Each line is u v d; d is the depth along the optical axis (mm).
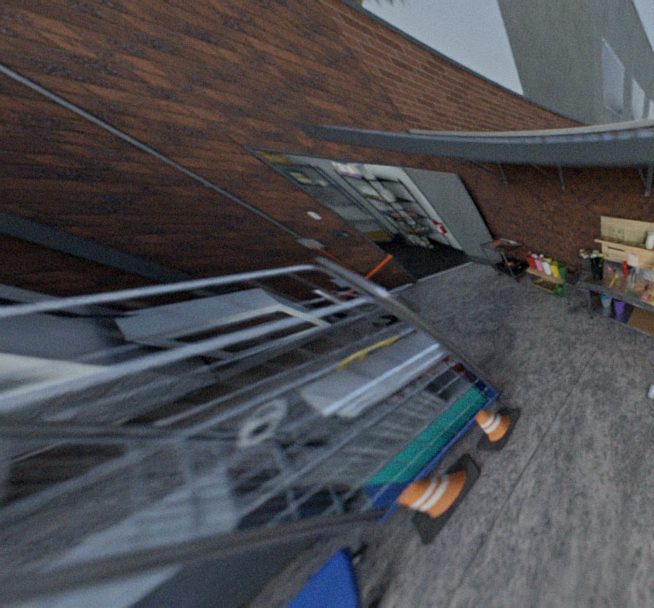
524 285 3653
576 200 2347
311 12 2694
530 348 2385
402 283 3603
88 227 2287
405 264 4403
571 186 2267
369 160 3033
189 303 2203
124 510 772
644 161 522
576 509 1361
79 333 1884
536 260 3186
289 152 2666
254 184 2586
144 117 2300
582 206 2351
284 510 1267
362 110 2943
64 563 1156
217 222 2532
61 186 2219
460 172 3284
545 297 3312
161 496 1717
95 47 2205
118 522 1661
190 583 1126
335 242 2990
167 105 2335
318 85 2731
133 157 2303
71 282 2318
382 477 1268
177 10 2336
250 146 2542
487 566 1256
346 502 1517
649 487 1429
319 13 2725
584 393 1918
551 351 2341
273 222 2680
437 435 1452
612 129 1673
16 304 1910
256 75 2525
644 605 1167
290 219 2747
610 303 2739
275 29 2574
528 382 2023
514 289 3534
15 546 1671
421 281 3791
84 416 1696
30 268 2246
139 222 2365
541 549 1271
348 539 1405
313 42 2706
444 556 1298
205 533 1132
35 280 2264
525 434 1667
